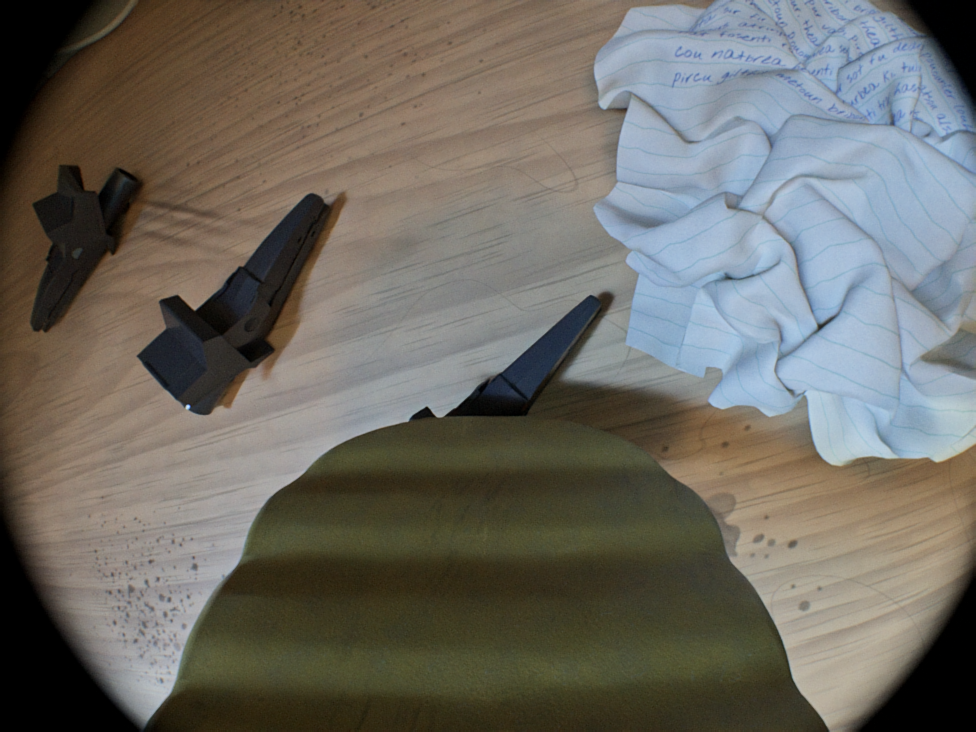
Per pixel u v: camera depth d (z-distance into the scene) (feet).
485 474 0.326
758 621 0.212
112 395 0.624
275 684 0.184
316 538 0.265
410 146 0.552
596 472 0.329
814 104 0.386
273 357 0.564
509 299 0.504
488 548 0.263
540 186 0.510
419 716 0.177
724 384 0.394
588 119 0.506
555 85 0.519
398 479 0.319
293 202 0.582
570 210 0.499
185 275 0.612
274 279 0.523
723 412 0.443
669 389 0.457
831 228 0.340
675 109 0.431
